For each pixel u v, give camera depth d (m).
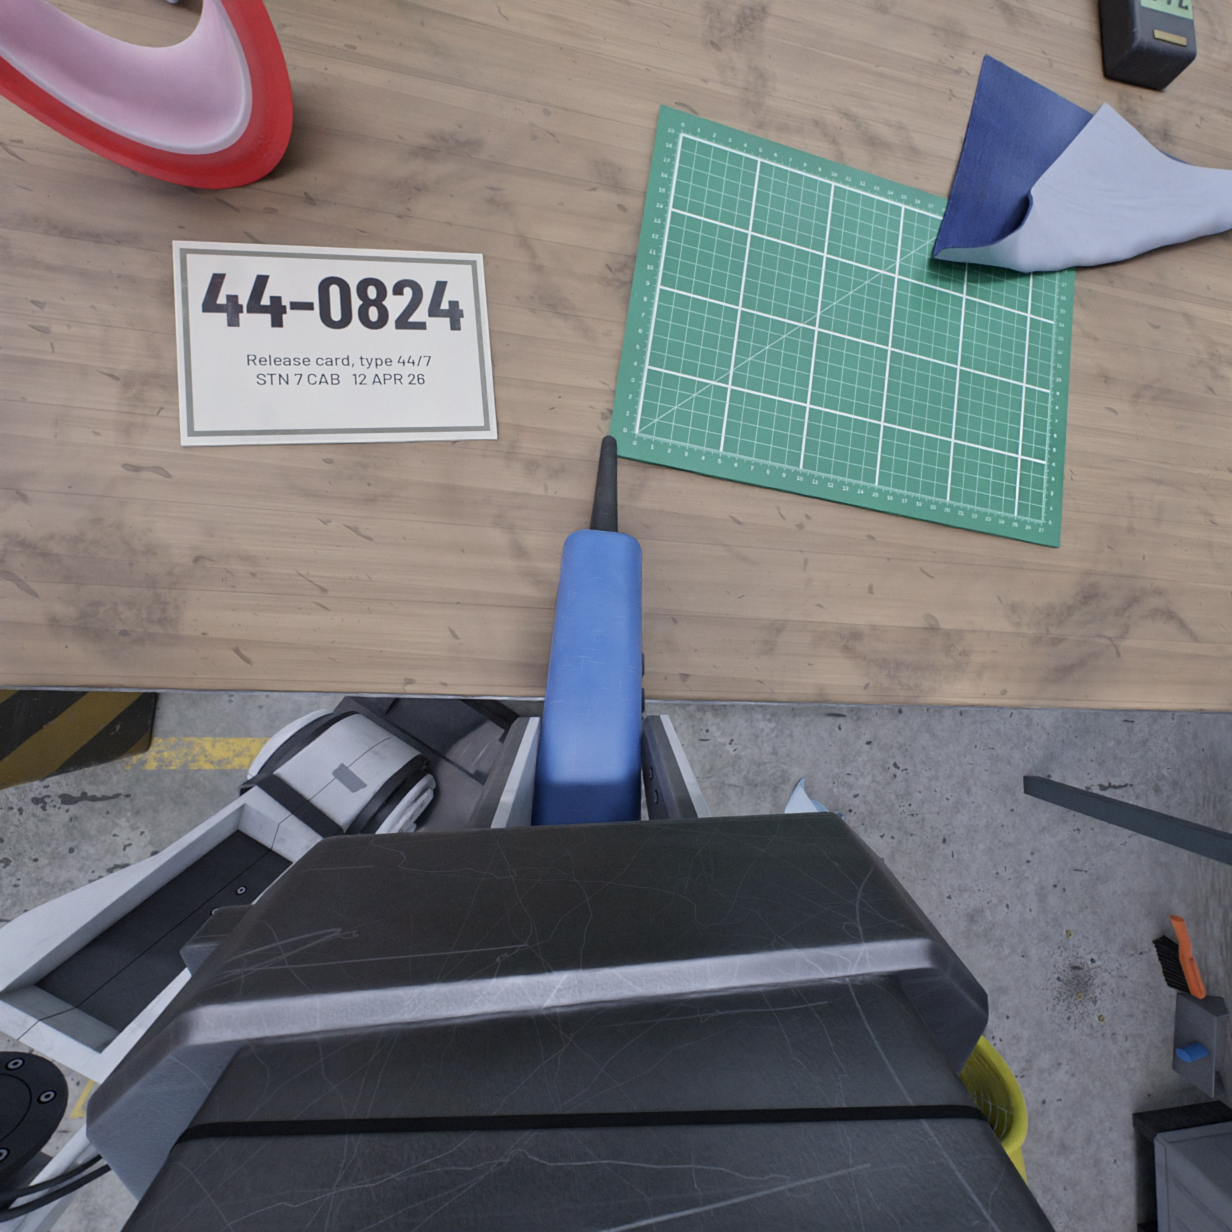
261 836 0.416
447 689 0.191
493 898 0.053
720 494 0.217
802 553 0.222
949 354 0.241
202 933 0.058
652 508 0.211
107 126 0.161
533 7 0.220
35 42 0.148
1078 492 0.252
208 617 0.179
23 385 0.174
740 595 0.215
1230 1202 1.059
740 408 0.219
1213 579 0.263
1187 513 0.263
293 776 0.435
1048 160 0.263
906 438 0.233
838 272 0.233
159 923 0.345
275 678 0.181
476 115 0.211
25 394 0.174
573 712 0.119
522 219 0.211
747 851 0.062
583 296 0.213
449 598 0.194
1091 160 0.266
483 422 0.200
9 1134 0.255
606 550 0.149
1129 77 0.276
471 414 0.200
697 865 0.059
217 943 0.057
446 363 0.199
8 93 0.147
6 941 0.279
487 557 0.198
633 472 0.211
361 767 0.472
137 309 0.183
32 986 0.290
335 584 0.187
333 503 0.189
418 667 0.190
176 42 0.192
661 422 0.212
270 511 0.185
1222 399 0.274
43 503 0.173
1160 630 0.254
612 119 0.222
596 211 0.217
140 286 0.183
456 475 0.198
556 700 0.121
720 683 0.211
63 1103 0.280
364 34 0.205
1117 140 0.269
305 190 0.196
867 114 0.247
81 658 0.171
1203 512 0.265
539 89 0.217
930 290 0.242
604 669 0.127
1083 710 0.247
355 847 0.059
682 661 0.209
